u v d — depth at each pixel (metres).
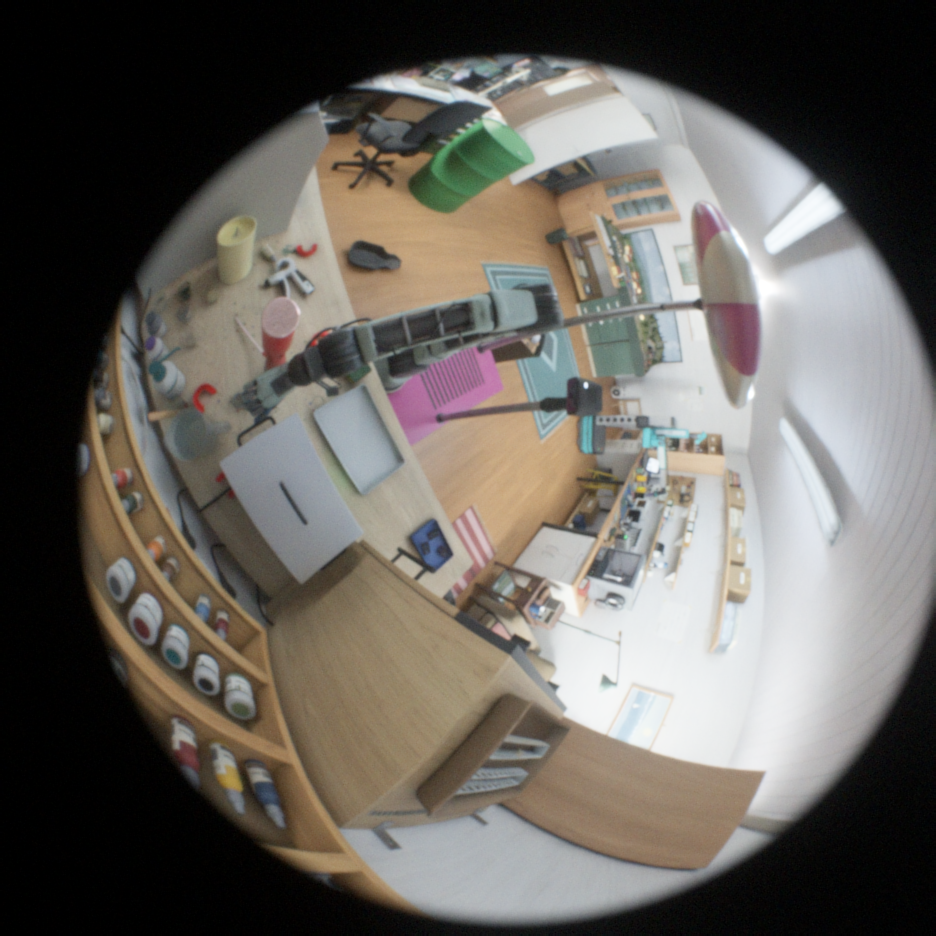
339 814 0.078
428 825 0.155
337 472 0.600
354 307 1.153
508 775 0.257
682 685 1.509
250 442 0.282
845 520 0.613
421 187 1.015
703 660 1.598
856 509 0.512
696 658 1.646
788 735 0.368
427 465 1.778
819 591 0.751
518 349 1.759
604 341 3.268
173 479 0.243
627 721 1.441
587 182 2.162
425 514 0.841
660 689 1.568
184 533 0.183
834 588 0.596
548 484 3.047
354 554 0.524
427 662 0.268
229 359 0.311
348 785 0.119
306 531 0.378
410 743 0.177
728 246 0.209
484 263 1.835
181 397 0.224
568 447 3.335
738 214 0.986
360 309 1.186
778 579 1.480
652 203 1.961
